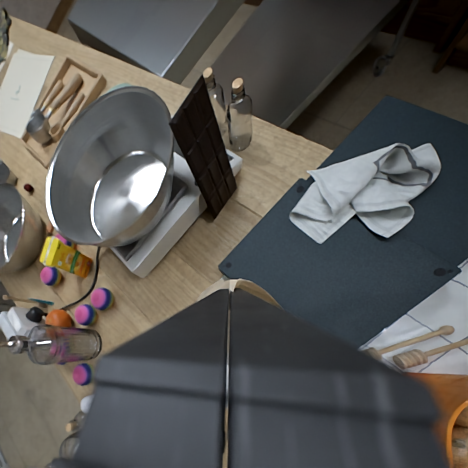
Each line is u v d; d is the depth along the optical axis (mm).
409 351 280
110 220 420
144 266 423
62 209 400
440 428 182
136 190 399
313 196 305
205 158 321
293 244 322
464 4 785
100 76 533
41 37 683
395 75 974
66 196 410
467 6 784
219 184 364
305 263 315
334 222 300
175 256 440
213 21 463
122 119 364
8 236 681
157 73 491
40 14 1903
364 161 280
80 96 559
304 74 816
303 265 316
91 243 328
